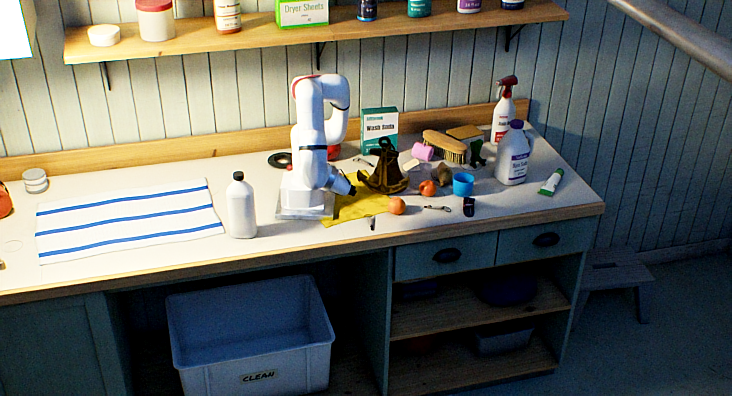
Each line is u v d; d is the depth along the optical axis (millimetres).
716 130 3622
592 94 3318
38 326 2454
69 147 2820
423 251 2702
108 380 2639
